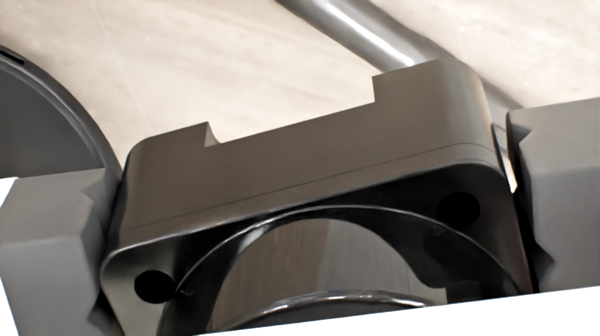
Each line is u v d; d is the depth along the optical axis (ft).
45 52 0.719
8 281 0.344
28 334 0.352
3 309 0.345
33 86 0.686
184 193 0.355
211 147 0.376
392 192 0.329
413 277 0.305
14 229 0.347
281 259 0.315
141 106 0.763
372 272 0.304
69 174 0.377
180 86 0.759
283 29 0.744
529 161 0.332
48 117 0.682
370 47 0.724
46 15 0.700
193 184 0.358
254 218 0.333
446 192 0.329
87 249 0.343
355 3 0.708
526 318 0.211
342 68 0.776
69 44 0.718
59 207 0.356
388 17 0.731
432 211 0.332
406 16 0.757
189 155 0.376
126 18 0.714
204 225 0.336
